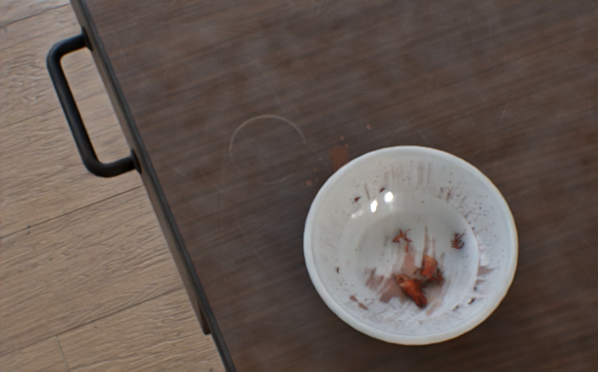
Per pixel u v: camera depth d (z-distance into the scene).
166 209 0.972
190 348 1.690
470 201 0.940
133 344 1.693
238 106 1.006
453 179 0.943
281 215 0.968
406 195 0.954
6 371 1.679
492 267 0.918
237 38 1.031
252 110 1.005
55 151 1.807
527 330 0.930
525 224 0.964
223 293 0.944
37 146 1.811
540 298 0.940
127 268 1.736
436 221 0.954
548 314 0.935
